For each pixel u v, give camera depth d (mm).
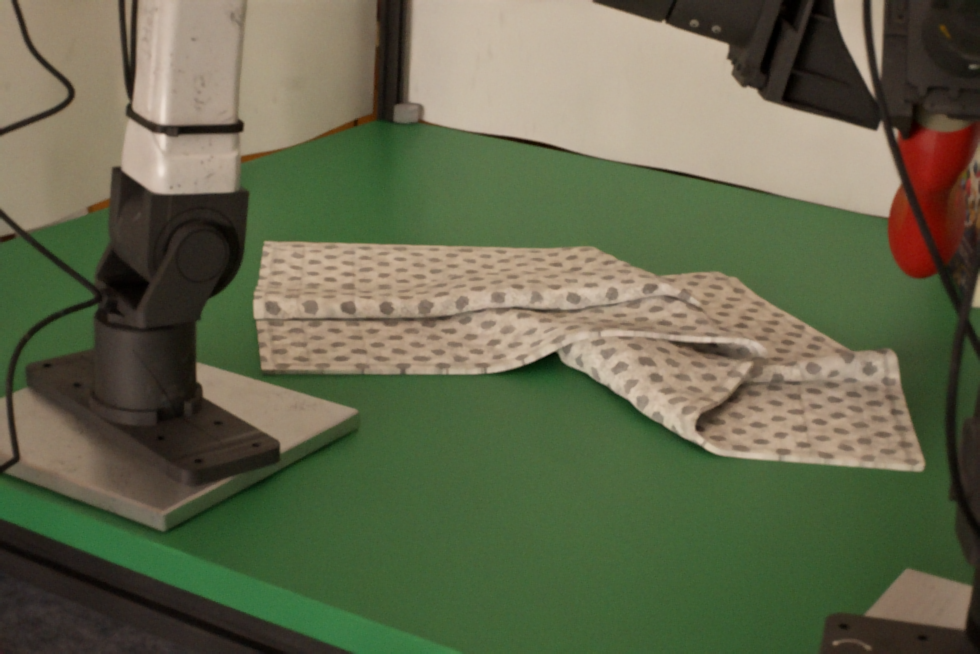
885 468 1188
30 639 2551
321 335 1352
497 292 1386
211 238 1110
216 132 1102
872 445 1213
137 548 1053
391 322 1384
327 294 1395
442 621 979
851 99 1249
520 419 1236
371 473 1146
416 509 1103
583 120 1863
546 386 1292
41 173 1559
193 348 1150
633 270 1429
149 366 1128
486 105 1919
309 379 1283
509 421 1232
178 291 1110
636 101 1826
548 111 1893
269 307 1373
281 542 1054
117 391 1135
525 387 1288
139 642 2565
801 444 1209
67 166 1590
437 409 1245
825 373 1307
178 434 1127
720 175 1805
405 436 1201
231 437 1127
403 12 1923
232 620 1042
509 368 1309
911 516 1123
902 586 1008
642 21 1799
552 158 1849
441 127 1942
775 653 962
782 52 1218
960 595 1000
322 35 1859
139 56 1102
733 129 1784
